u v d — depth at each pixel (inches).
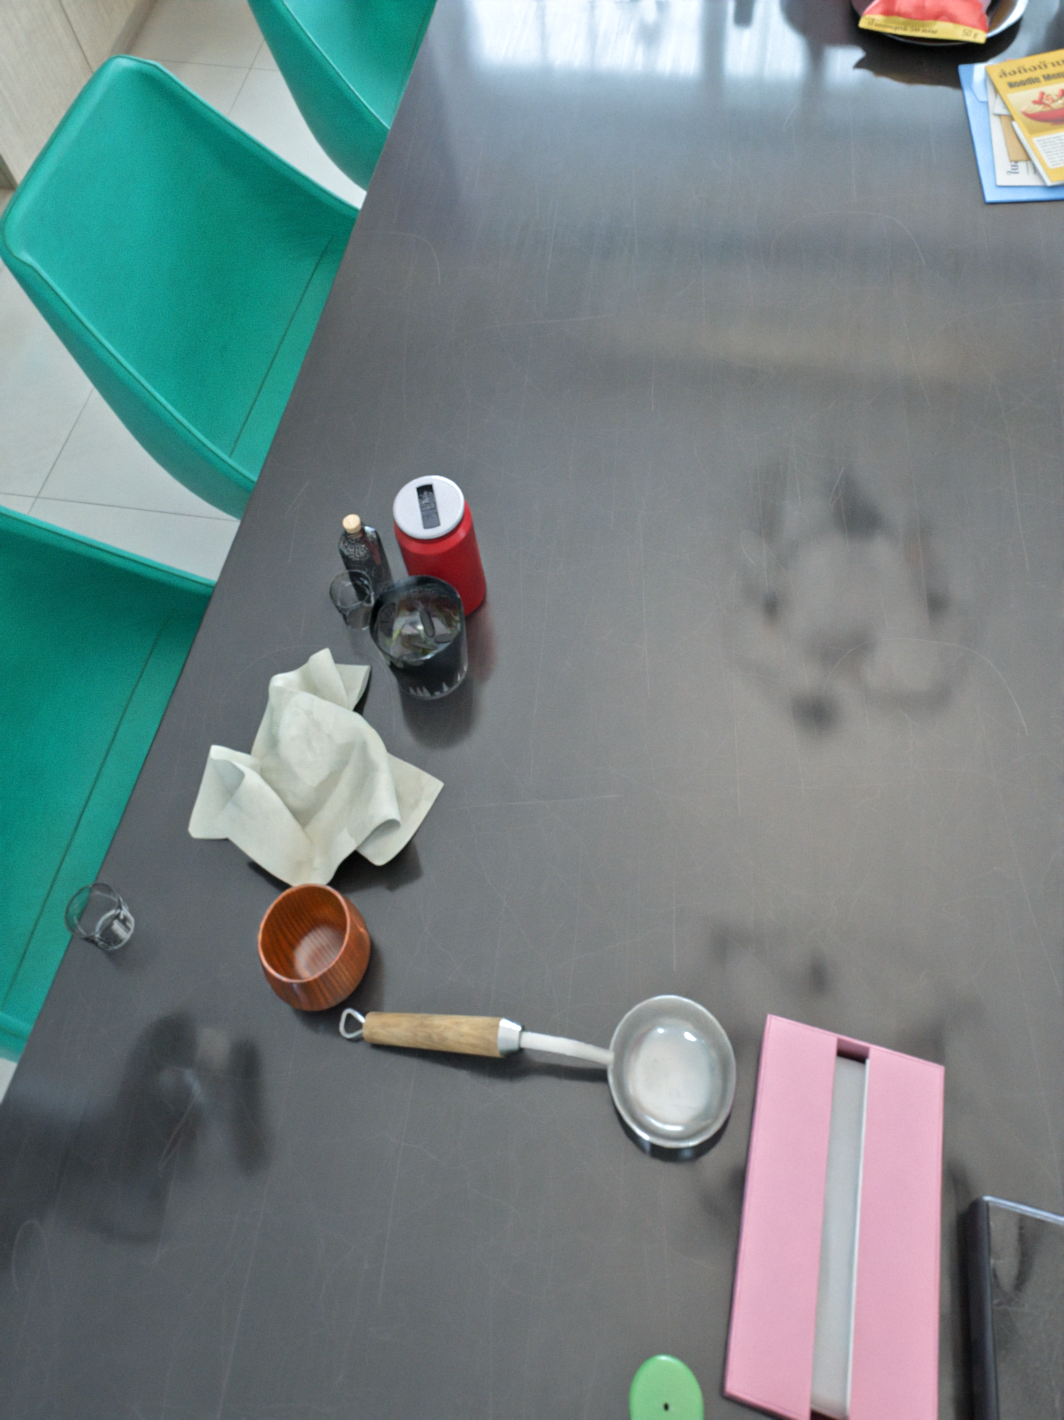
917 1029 37.25
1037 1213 32.77
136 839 42.28
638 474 49.33
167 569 55.25
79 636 56.56
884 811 40.88
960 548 46.32
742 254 55.91
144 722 57.49
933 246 55.24
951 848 40.09
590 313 54.56
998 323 52.41
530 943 39.30
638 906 39.69
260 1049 38.25
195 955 39.96
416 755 43.15
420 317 55.18
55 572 53.80
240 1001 39.07
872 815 40.83
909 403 50.36
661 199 58.37
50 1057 38.71
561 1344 33.80
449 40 66.50
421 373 53.27
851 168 58.52
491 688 44.39
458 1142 36.44
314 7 75.62
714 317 53.86
